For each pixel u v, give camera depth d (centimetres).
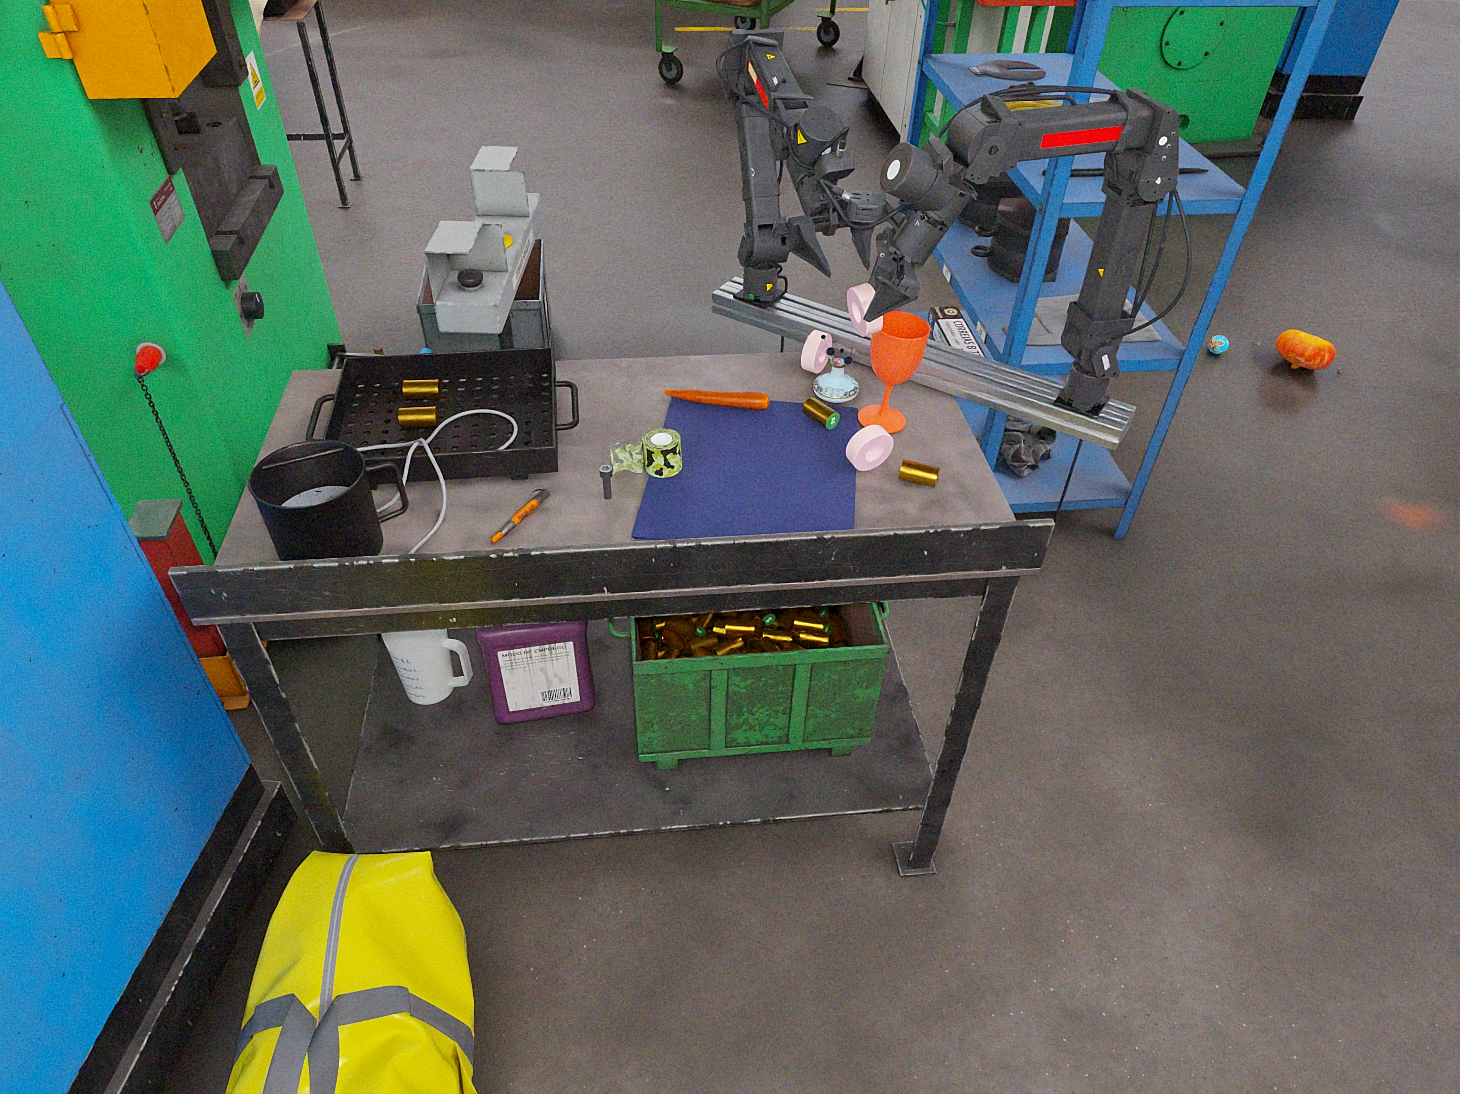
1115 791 200.7
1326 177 451.8
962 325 301.5
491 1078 157.4
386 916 146.0
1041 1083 158.8
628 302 347.9
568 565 122.3
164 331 182.4
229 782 169.6
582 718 184.8
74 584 128.6
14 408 116.3
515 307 286.4
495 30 594.8
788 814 170.5
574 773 175.6
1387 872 188.6
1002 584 135.0
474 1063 159.0
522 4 640.5
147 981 151.3
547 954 172.6
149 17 148.3
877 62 486.5
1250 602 242.7
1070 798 199.2
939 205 122.0
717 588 128.0
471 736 181.1
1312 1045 164.3
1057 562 251.9
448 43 572.7
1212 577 249.1
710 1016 165.4
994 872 186.5
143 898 148.6
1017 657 227.3
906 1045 162.7
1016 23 407.7
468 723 183.3
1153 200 128.4
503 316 155.3
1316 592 246.0
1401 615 240.7
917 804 172.6
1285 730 213.4
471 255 156.8
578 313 341.2
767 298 175.8
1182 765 205.9
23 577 119.9
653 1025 164.1
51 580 124.5
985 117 117.9
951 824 194.0
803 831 192.0
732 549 123.6
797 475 145.4
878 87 487.3
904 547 126.7
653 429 153.8
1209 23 434.7
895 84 458.0
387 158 440.9
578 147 456.5
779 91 146.8
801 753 180.1
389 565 119.1
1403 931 179.7
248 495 139.5
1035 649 229.3
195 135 214.1
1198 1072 160.7
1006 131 117.3
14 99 153.7
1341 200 432.2
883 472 147.1
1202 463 285.2
